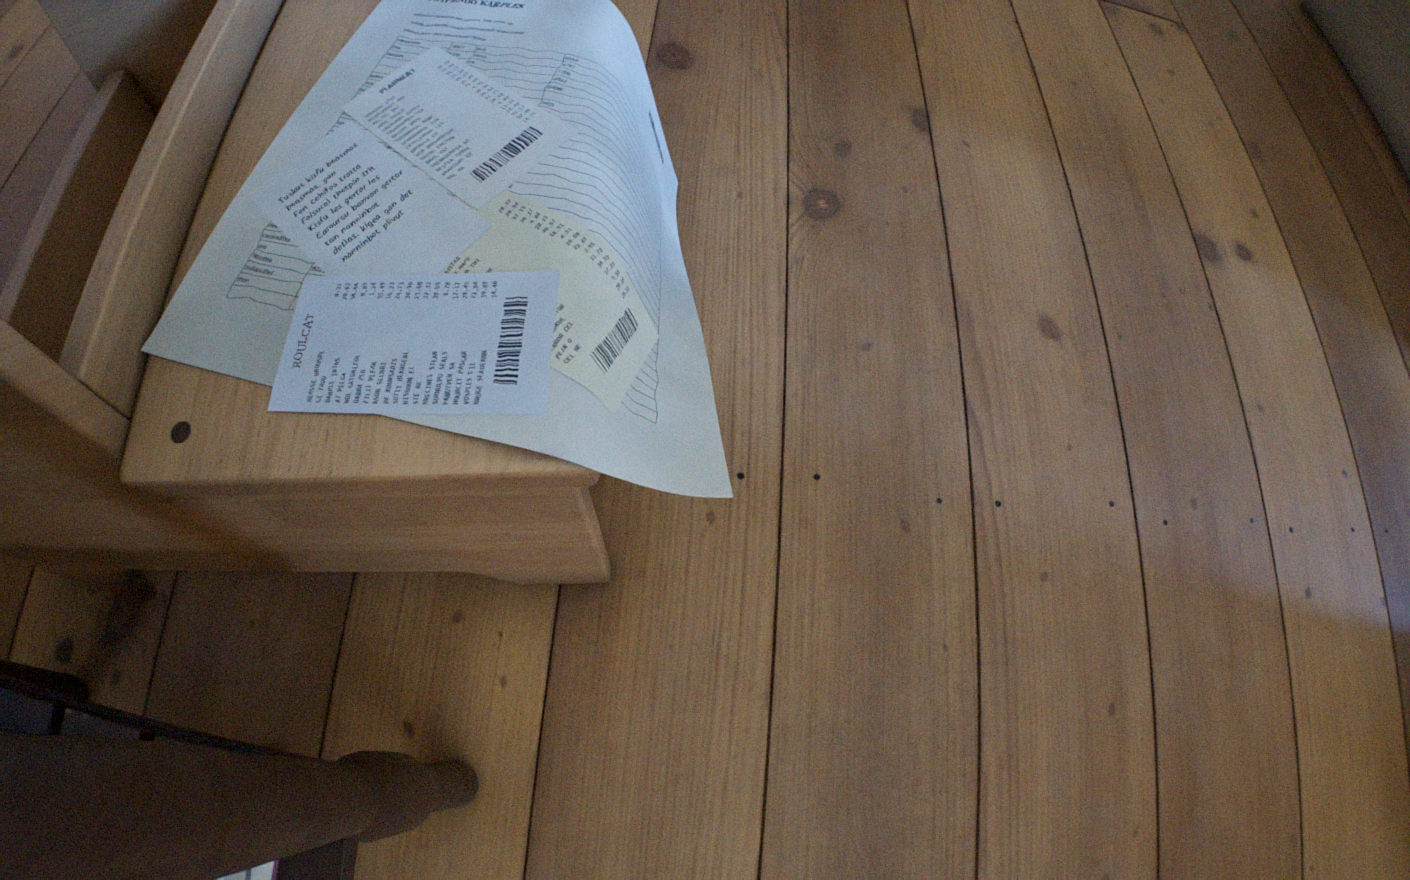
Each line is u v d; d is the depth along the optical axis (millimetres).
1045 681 456
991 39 733
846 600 474
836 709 445
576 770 423
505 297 280
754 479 505
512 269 286
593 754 428
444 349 271
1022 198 631
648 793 420
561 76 335
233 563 399
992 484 513
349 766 241
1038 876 404
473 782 396
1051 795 425
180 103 287
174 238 289
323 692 431
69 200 396
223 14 316
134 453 249
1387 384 579
